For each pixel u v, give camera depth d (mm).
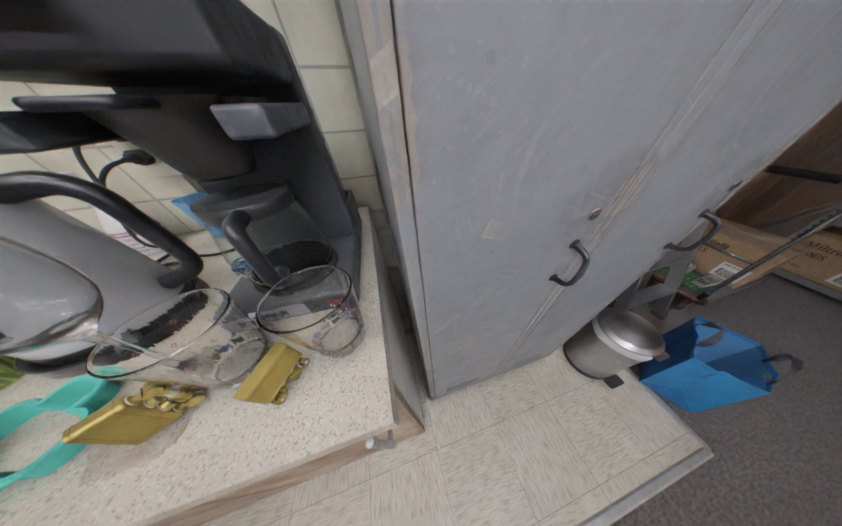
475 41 124
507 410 915
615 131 203
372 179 549
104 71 112
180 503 157
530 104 160
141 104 122
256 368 185
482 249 268
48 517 153
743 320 1240
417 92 133
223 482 165
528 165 199
